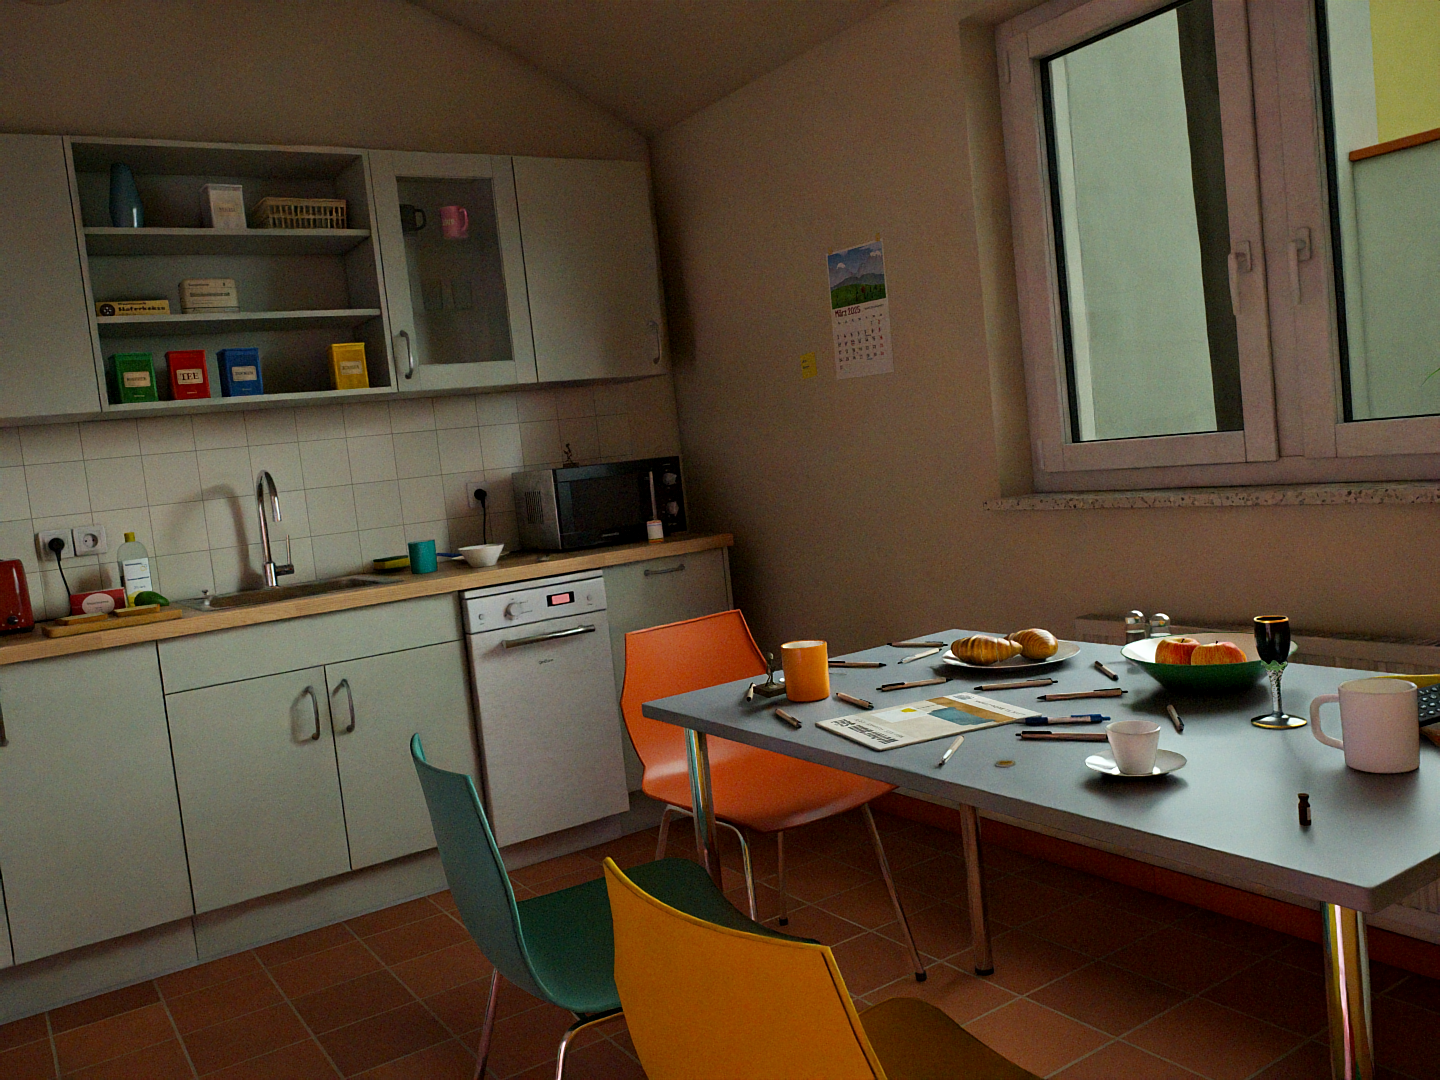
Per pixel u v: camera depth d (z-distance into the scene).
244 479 3.639
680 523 3.996
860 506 3.658
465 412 4.022
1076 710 1.809
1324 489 2.414
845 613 3.789
